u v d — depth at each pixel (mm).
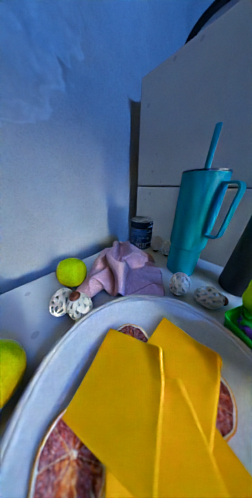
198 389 106
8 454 75
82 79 305
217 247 387
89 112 348
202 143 319
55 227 407
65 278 238
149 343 136
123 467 68
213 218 222
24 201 320
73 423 87
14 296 247
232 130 268
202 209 212
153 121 389
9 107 238
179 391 100
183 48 271
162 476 67
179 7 413
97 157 420
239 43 214
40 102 268
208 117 289
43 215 367
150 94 364
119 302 200
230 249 361
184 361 127
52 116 293
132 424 84
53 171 343
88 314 176
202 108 291
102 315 181
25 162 291
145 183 505
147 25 362
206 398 100
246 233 205
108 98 369
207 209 210
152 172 463
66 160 356
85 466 77
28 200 325
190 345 141
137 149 535
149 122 400
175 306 192
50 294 255
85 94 323
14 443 80
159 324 168
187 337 150
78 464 77
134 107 445
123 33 326
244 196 296
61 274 238
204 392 104
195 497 61
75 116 327
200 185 197
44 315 210
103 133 402
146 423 84
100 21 281
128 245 377
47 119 289
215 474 67
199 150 330
